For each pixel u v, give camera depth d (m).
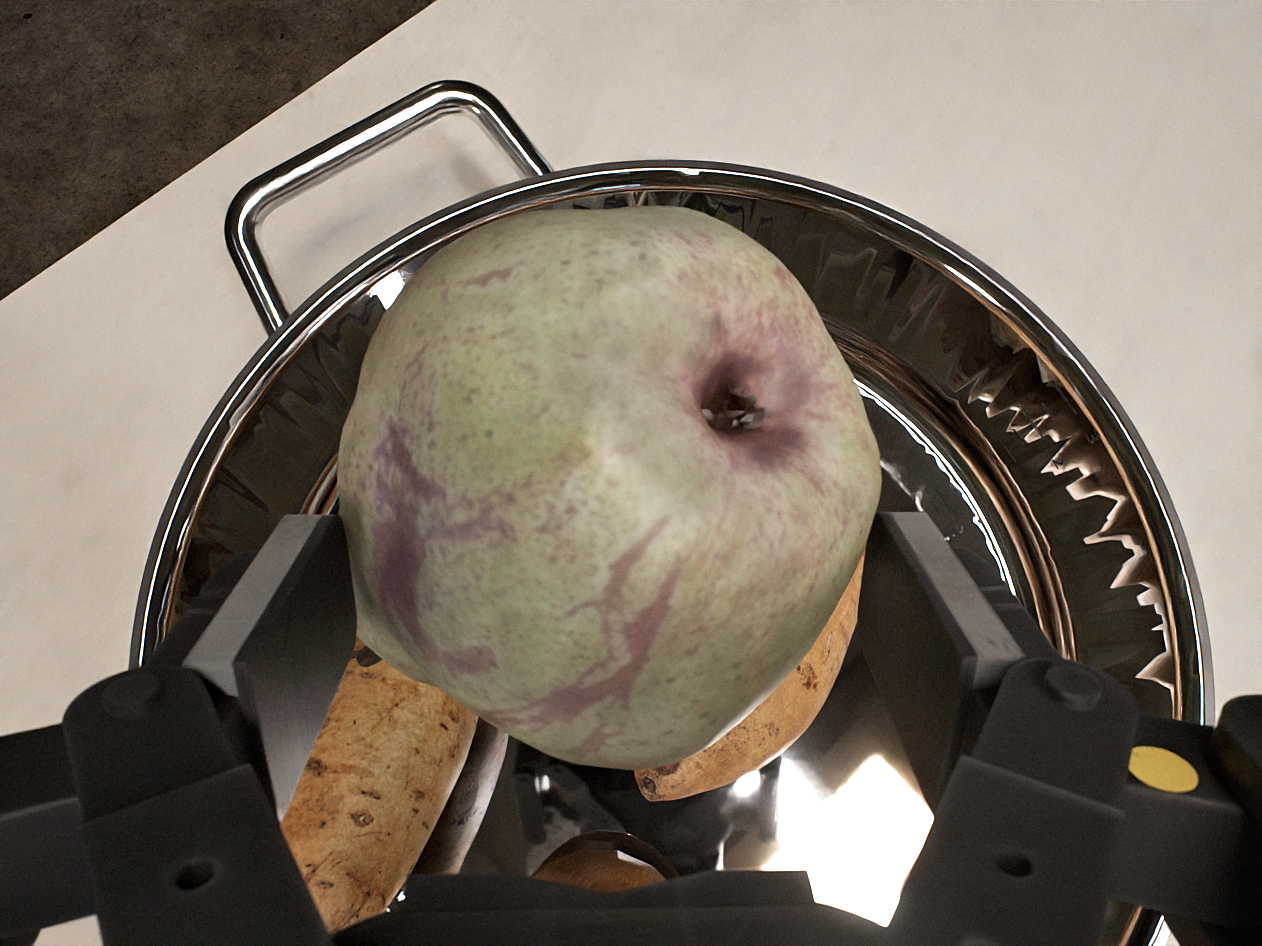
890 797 0.282
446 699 0.250
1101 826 0.068
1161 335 0.323
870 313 0.293
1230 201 0.336
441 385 0.106
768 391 0.116
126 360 0.328
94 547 0.310
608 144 0.348
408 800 0.233
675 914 0.068
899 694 0.119
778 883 0.072
